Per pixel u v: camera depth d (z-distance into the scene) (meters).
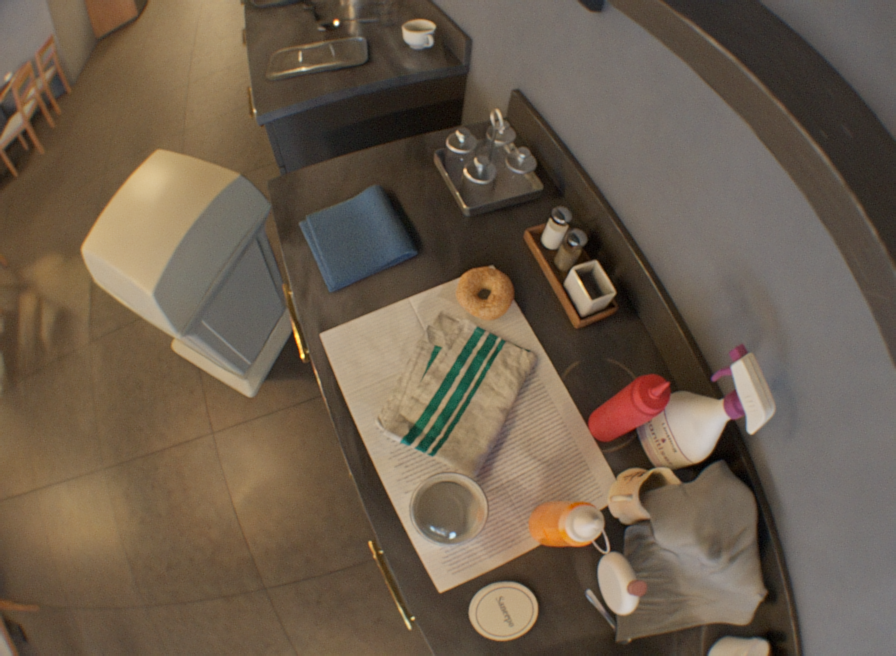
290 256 0.733
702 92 0.431
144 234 0.899
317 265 0.728
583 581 0.545
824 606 0.363
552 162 0.813
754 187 0.420
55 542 1.113
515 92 0.835
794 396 0.445
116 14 2.751
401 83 0.982
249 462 1.420
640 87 0.531
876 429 0.305
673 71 0.458
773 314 0.455
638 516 0.529
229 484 1.378
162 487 1.336
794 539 0.459
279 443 1.459
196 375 1.532
